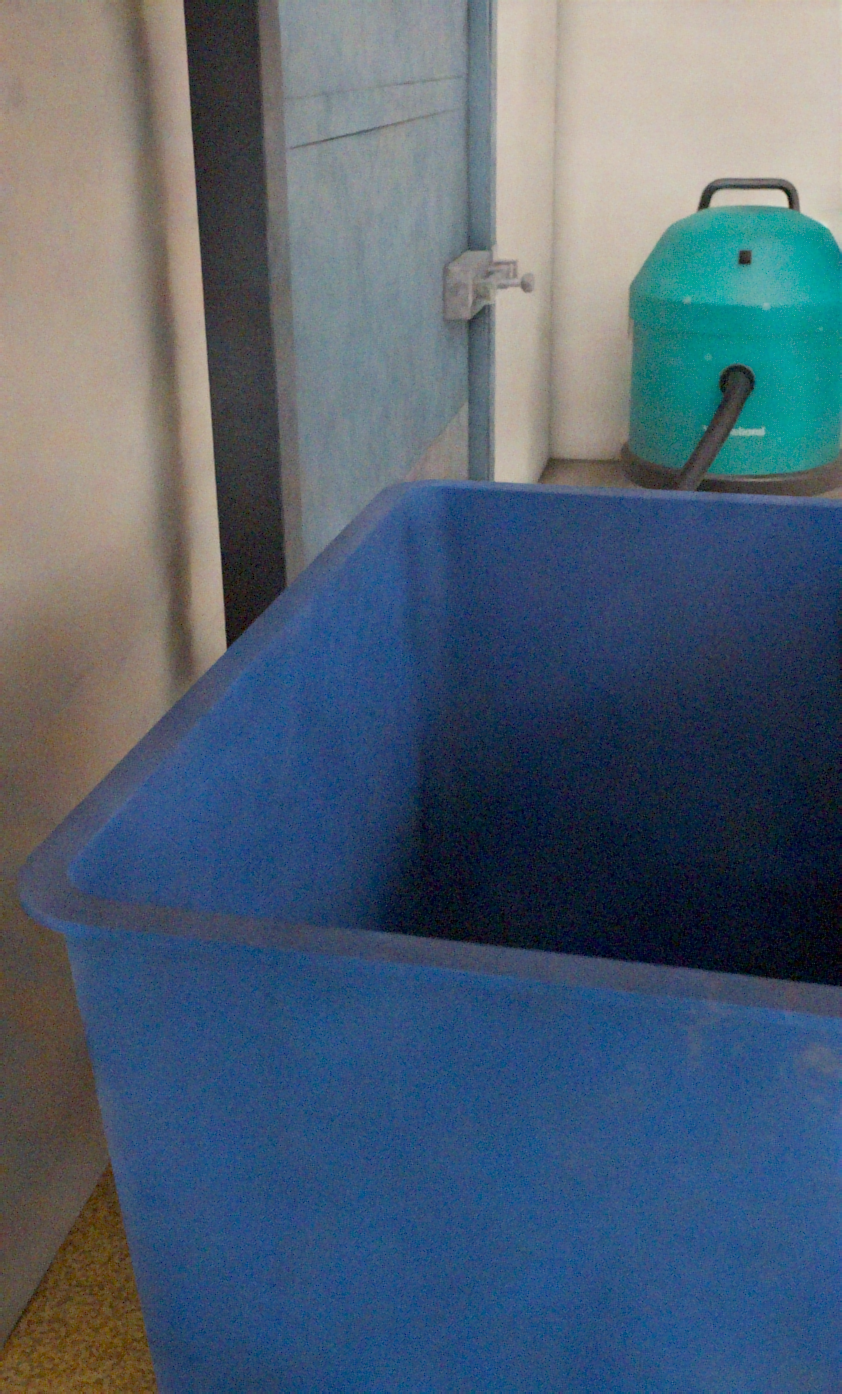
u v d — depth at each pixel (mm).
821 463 2317
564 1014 380
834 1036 364
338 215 1307
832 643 753
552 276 2611
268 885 580
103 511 796
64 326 735
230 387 849
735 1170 388
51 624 743
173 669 914
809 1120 376
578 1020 380
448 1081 398
